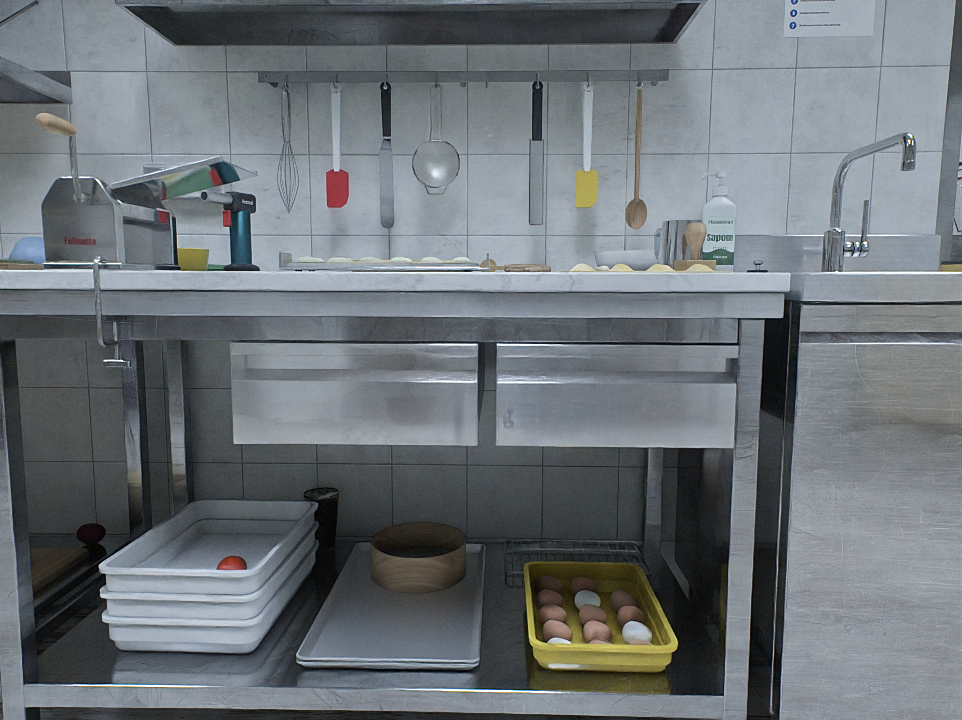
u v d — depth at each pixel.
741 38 1.674
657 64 1.687
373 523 1.840
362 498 1.833
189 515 1.579
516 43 1.679
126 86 1.729
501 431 1.108
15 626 1.167
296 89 1.718
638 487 1.808
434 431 1.111
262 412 1.116
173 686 1.174
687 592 1.837
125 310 1.080
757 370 1.082
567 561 1.540
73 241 1.059
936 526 1.102
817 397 1.084
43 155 1.755
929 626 1.121
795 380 1.086
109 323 1.107
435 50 1.698
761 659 1.218
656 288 1.041
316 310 1.071
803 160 1.702
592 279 1.042
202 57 1.716
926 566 1.110
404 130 1.722
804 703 1.142
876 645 1.127
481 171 1.728
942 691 1.133
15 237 1.781
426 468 1.819
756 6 1.665
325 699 1.168
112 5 1.708
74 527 1.865
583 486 1.812
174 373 1.744
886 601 1.118
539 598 1.420
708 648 1.295
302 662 1.208
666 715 1.154
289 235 1.760
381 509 1.835
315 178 1.741
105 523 1.862
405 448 1.814
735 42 1.676
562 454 1.804
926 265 1.703
